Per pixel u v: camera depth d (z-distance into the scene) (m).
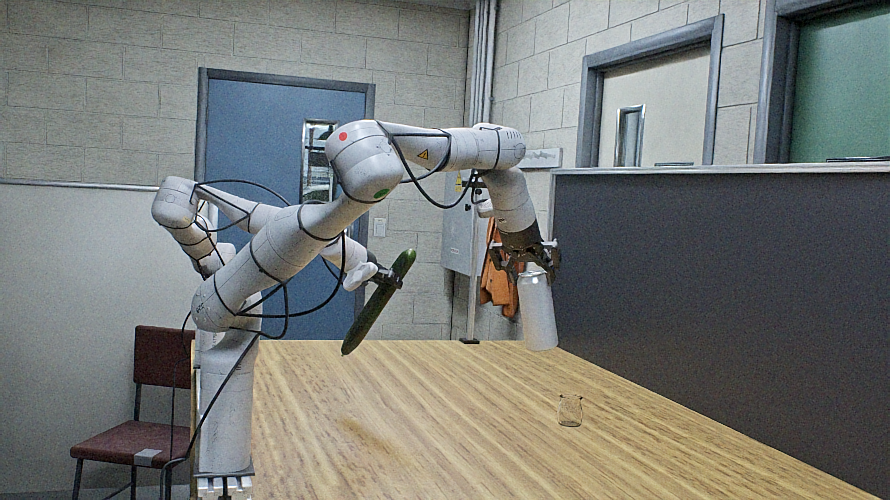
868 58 2.257
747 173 2.050
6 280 3.408
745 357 2.031
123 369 3.570
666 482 1.645
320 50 5.062
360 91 5.149
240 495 1.384
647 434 1.978
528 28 4.373
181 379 3.301
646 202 2.500
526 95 4.376
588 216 2.863
